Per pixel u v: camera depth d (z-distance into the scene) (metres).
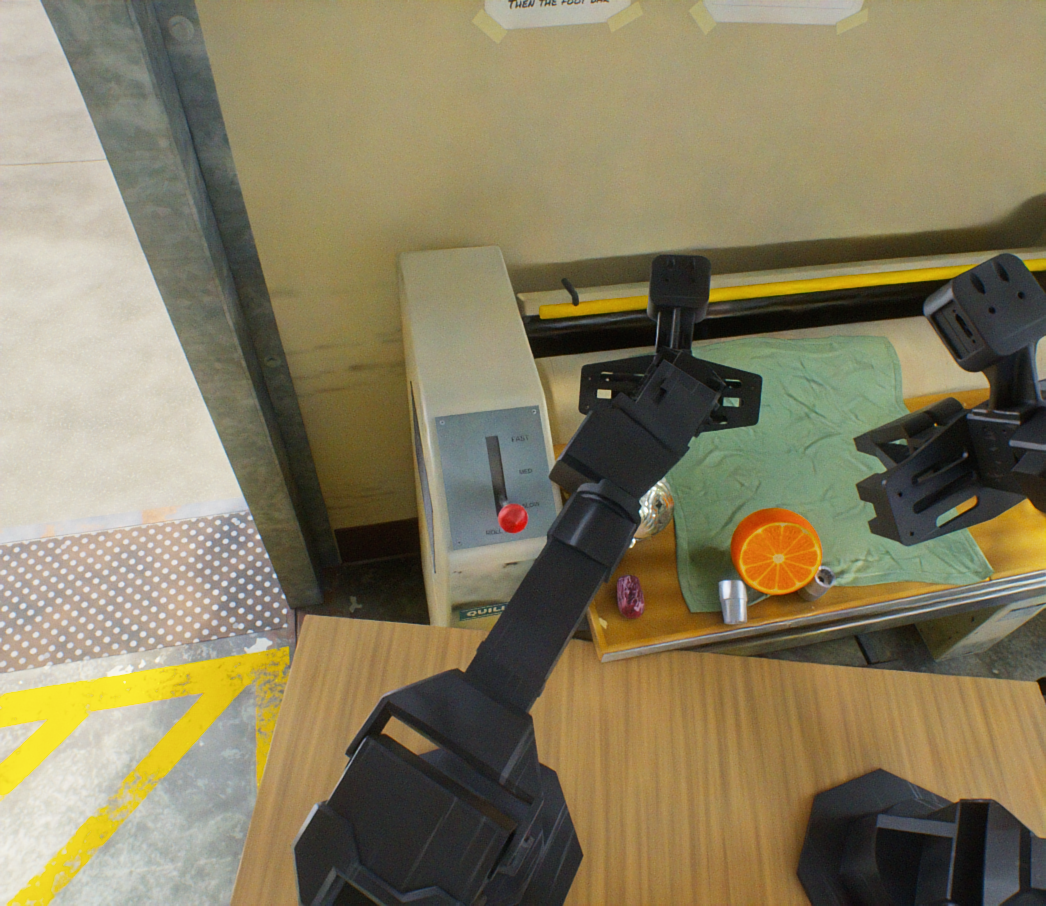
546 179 1.134
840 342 1.118
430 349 0.966
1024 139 1.283
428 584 1.508
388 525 1.794
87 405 2.127
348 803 0.379
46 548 1.846
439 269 1.063
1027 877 0.612
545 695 0.860
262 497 1.432
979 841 0.669
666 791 0.808
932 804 0.743
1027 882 0.610
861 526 0.967
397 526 1.807
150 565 1.844
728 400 1.056
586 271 1.297
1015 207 1.412
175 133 0.869
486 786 0.719
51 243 2.529
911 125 1.207
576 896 0.740
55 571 1.811
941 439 0.407
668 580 0.896
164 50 0.859
